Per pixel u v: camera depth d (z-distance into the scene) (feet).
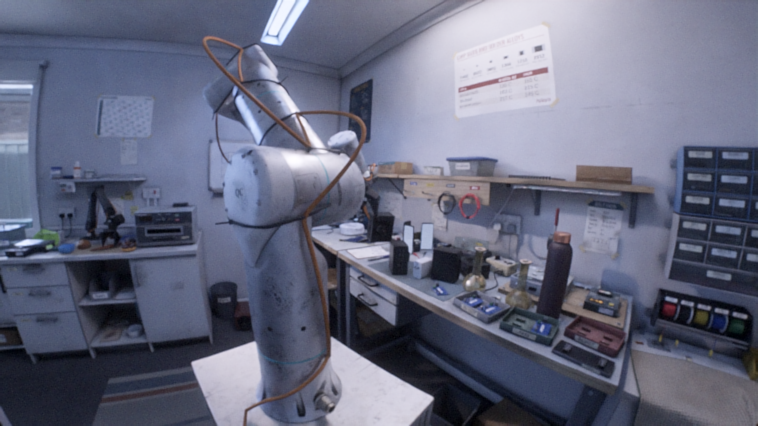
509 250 3.705
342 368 1.483
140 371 3.459
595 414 2.321
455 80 4.556
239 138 6.798
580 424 1.261
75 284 3.204
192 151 6.033
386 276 3.285
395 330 5.585
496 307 2.294
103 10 3.008
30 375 2.137
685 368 1.263
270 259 0.959
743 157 1.073
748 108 1.132
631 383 1.367
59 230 3.643
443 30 4.666
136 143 5.052
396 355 5.435
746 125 1.171
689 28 1.450
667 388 1.158
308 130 1.342
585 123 2.742
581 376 1.270
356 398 1.223
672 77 1.735
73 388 2.390
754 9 0.881
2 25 2.055
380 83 6.593
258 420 0.972
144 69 4.857
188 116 5.834
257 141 1.331
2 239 2.414
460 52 4.383
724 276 1.198
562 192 3.090
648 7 1.756
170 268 4.397
